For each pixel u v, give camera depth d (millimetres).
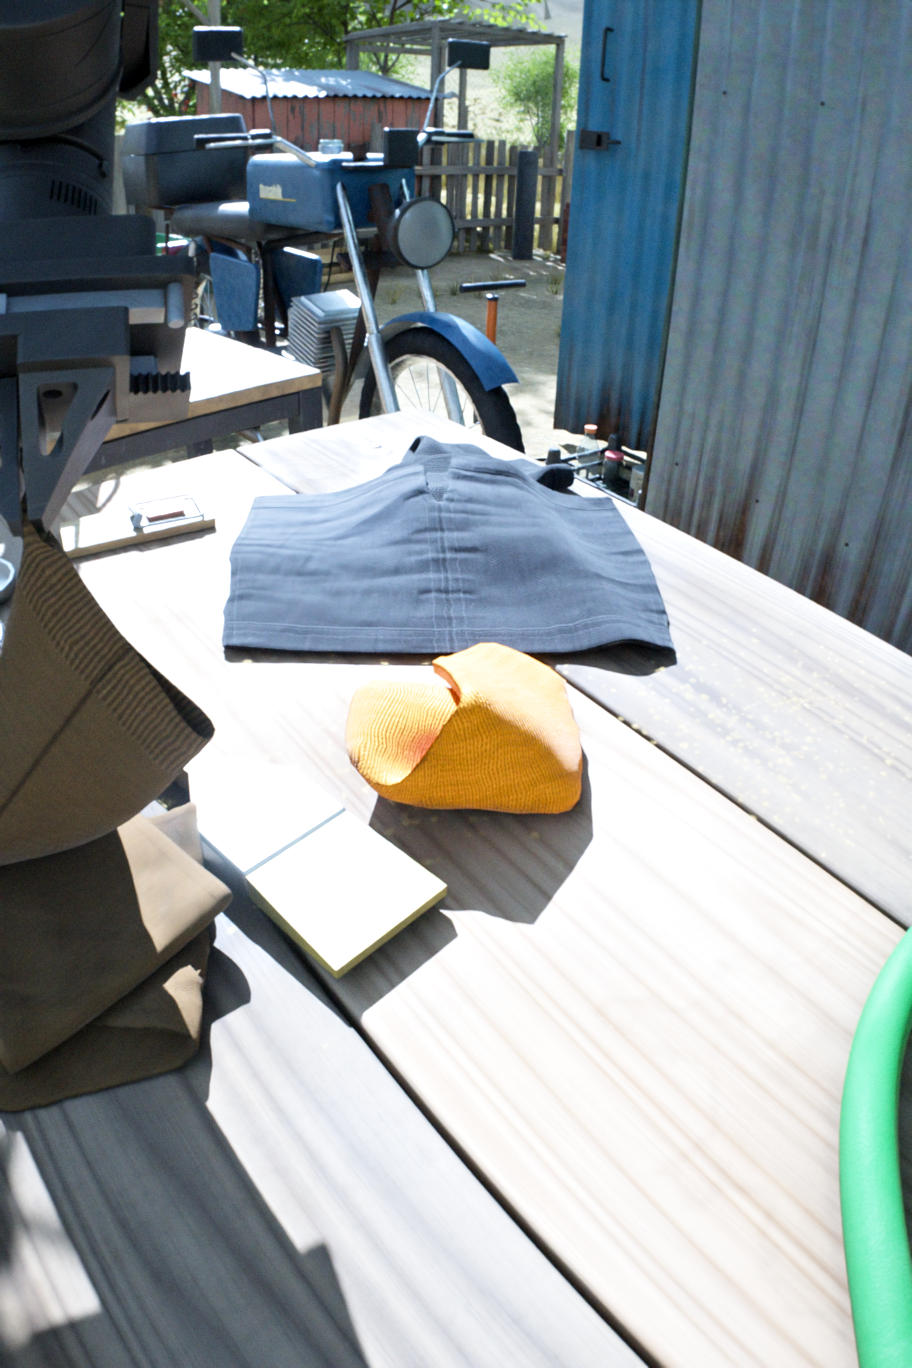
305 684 412
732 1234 209
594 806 351
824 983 280
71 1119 228
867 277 1363
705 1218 213
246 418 804
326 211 1729
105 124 241
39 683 241
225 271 2252
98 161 236
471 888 314
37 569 234
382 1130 235
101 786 254
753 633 466
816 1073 251
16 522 229
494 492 544
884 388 1425
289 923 283
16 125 205
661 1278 199
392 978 280
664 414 1882
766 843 336
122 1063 244
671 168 2245
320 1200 216
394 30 5642
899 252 1305
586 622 449
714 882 319
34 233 214
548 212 6849
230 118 2360
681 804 354
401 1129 236
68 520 555
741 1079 251
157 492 592
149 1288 189
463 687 338
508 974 284
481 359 1648
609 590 473
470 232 6456
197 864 295
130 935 271
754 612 484
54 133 213
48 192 220
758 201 1482
